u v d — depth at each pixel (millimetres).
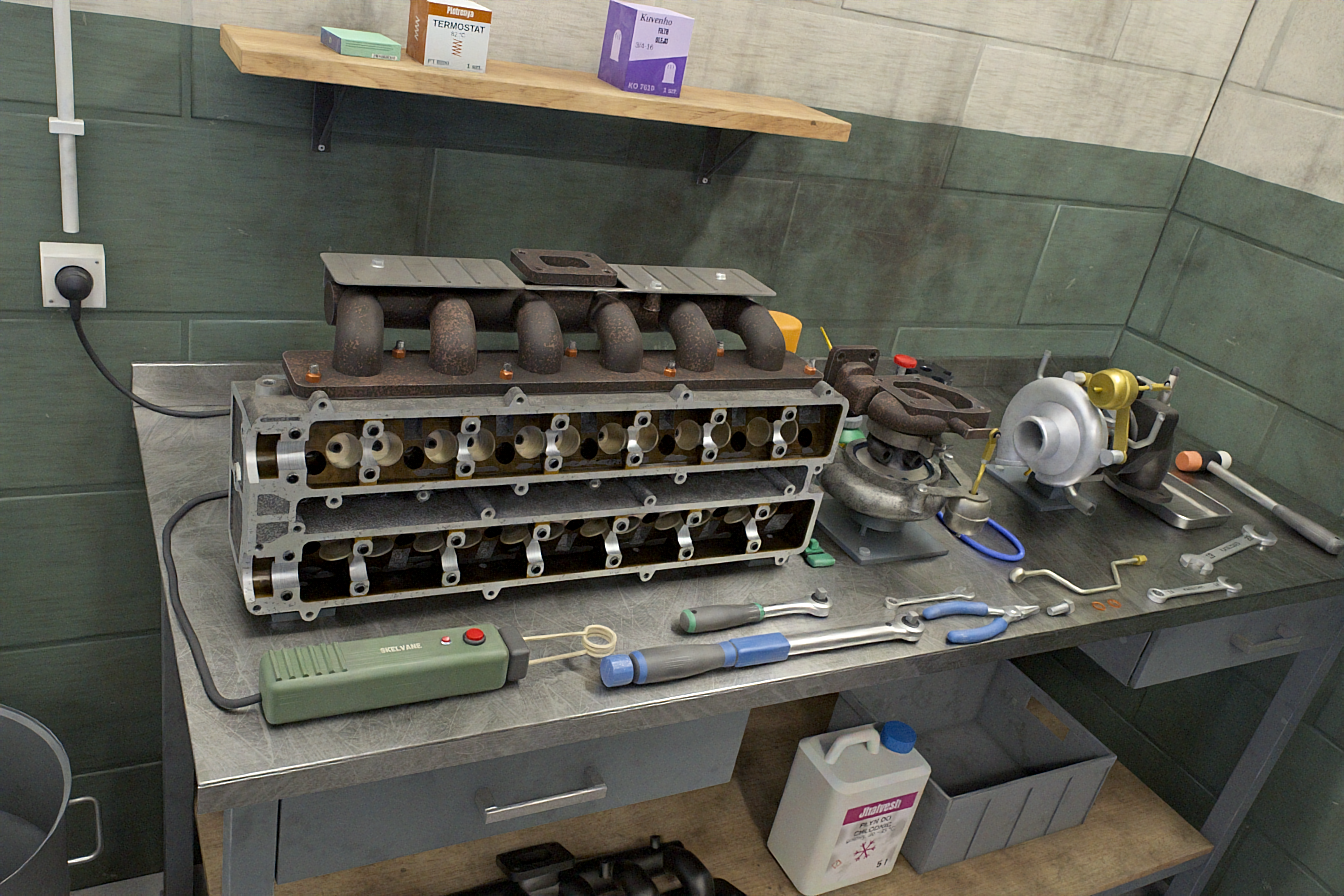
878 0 1636
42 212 1270
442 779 1029
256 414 939
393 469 1033
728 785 1909
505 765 1058
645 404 1115
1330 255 1897
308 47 1205
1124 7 1859
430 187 1465
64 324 1339
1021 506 1642
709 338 1183
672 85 1391
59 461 1416
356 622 1087
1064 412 1514
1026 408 1568
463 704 1009
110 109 1252
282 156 1361
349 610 1102
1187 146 2094
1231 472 1946
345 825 1001
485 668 1009
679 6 1500
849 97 1696
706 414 1171
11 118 1213
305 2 1289
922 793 1785
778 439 1233
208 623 1042
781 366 1241
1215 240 2083
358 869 1601
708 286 1224
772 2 1562
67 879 1369
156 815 1750
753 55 1587
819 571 1353
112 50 1225
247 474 969
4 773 1416
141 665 1611
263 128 1336
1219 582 1528
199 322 1411
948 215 1904
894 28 1673
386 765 946
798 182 1730
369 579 1098
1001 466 1732
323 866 1013
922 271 1939
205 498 1226
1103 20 1852
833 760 1651
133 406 1391
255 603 1019
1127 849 1958
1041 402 1550
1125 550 1575
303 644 1042
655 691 1080
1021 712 2097
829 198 1771
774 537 1338
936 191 1867
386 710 982
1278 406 1992
